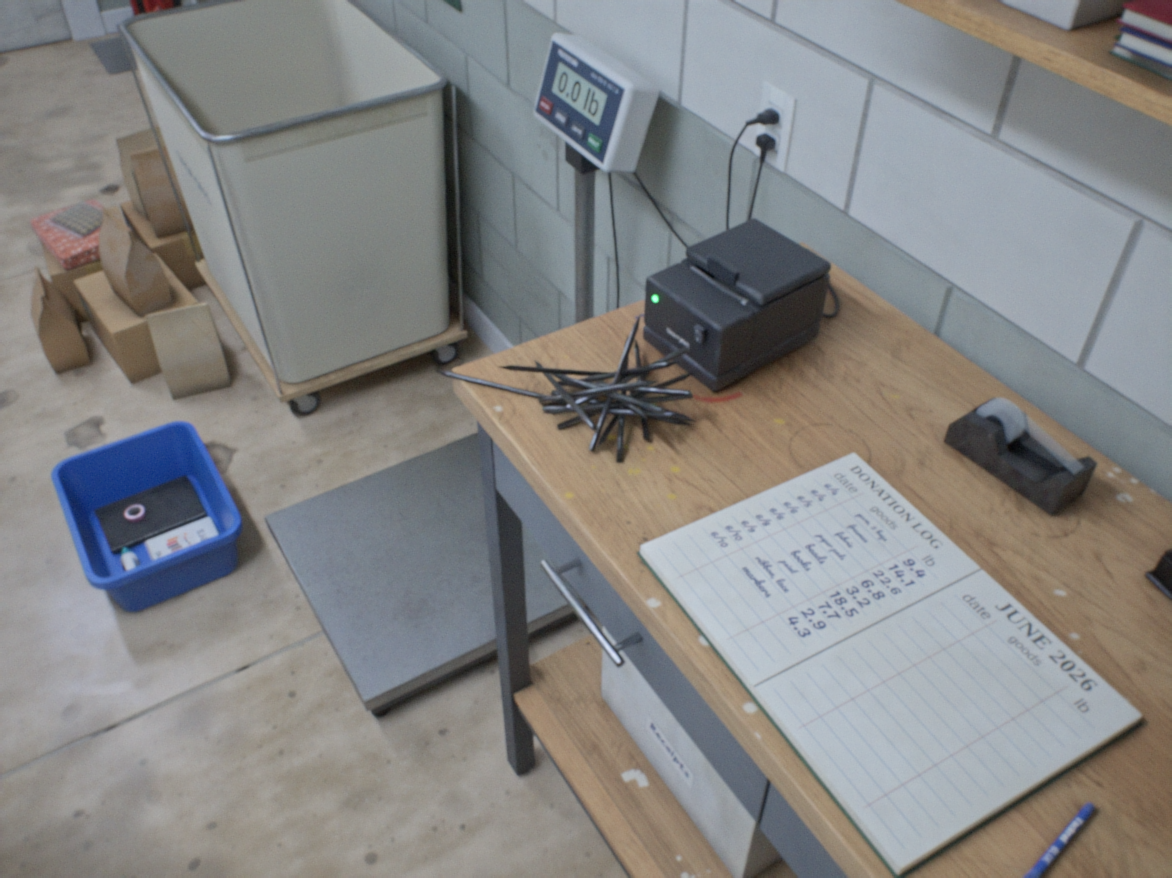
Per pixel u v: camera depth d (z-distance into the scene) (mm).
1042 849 878
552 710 1747
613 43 1847
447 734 2029
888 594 1058
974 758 924
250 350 2708
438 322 2729
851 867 885
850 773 913
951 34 1224
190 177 2551
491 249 2674
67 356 2806
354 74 2793
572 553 1260
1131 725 958
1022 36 874
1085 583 1088
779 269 1291
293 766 1978
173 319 2640
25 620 2224
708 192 1761
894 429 1260
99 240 2696
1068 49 850
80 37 4440
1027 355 1299
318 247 2391
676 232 1892
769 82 1529
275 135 2165
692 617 1049
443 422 2688
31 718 2051
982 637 1020
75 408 2721
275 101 2848
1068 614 1058
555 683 1785
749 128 1607
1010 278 1279
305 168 2249
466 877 1824
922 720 952
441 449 2475
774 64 1506
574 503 1168
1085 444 1242
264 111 2847
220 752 1998
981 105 1224
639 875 1543
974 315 1350
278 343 2512
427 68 2372
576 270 1992
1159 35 796
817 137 1483
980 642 1015
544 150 2222
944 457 1225
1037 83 1150
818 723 949
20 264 3207
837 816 899
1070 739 938
